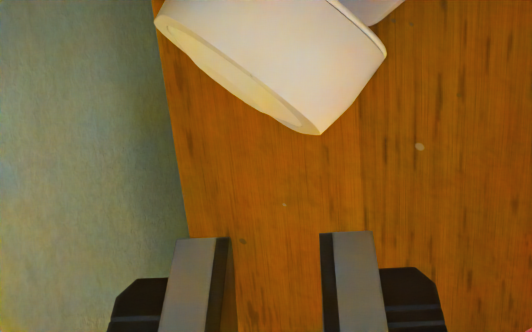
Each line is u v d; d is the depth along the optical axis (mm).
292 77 275
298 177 380
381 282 148
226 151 386
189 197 409
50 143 381
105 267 435
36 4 356
